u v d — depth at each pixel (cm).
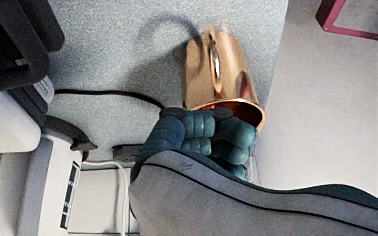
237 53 26.7
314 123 60.1
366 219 5.6
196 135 14.2
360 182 50.4
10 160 34.4
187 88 25.5
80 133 42.6
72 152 41.0
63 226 35.5
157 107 39.2
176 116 13.8
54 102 36.2
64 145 39.7
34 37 16.7
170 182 8.6
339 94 64.1
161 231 9.0
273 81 68.6
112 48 28.8
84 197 54.4
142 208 9.3
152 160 9.5
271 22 26.9
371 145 54.9
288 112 62.7
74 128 41.4
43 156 30.6
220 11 25.6
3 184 32.7
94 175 57.3
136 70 32.2
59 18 24.4
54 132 39.0
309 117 61.2
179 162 8.9
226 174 8.8
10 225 29.6
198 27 27.2
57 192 35.9
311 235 5.9
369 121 58.5
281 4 24.9
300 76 68.8
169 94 36.8
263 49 30.4
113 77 32.9
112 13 24.8
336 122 59.6
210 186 8.2
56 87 33.5
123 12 24.8
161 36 27.9
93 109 38.5
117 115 40.3
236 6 25.1
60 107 37.4
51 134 38.5
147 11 25.0
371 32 32.4
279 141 58.5
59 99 35.8
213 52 19.6
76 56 29.2
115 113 39.8
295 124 60.6
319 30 79.3
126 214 51.6
